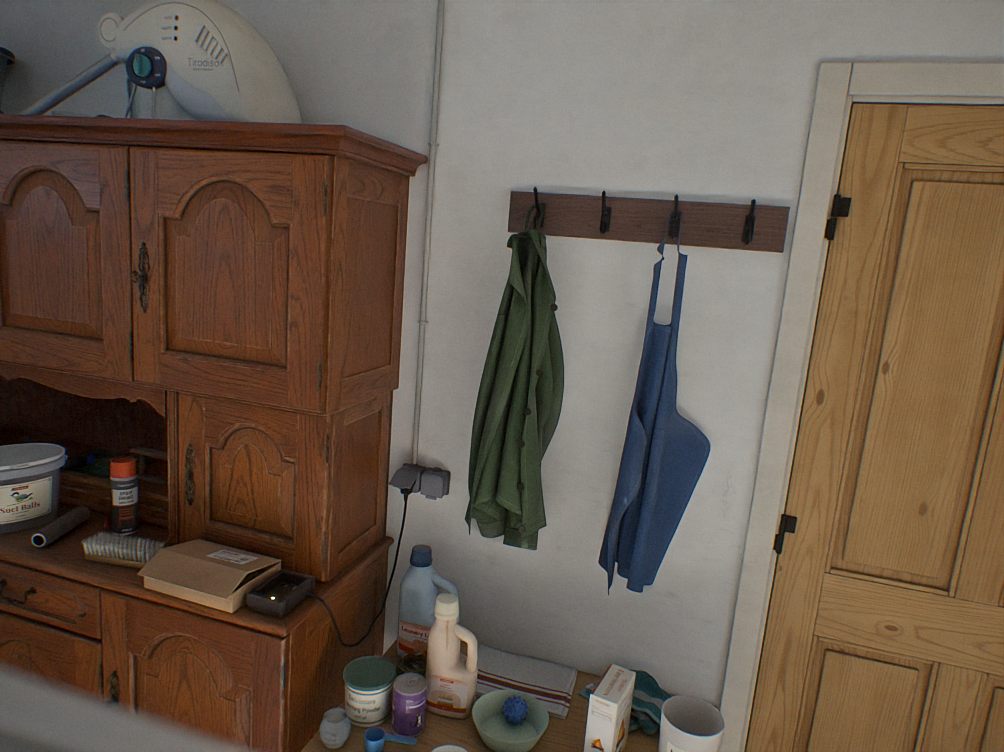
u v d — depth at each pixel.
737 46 1.477
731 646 1.668
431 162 1.702
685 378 1.618
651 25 1.522
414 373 1.826
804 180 1.464
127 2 1.914
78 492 1.931
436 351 1.797
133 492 1.791
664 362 1.570
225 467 1.652
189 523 1.709
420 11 1.671
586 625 1.790
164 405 1.677
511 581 1.835
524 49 1.612
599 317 1.656
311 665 1.600
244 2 1.807
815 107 1.437
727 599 1.669
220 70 1.506
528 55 1.611
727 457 1.617
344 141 1.372
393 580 1.945
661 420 1.578
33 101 2.064
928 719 1.574
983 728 1.554
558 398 1.692
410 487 1.770
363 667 1.578
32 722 0.125
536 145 1.638
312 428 1.559
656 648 1.742
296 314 1.456
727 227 1.521
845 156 1.449
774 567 1.620
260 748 1.528
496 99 1.649
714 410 1.609
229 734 1.553
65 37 1.994
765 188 1.504
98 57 1.971
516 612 1.845
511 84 1.633
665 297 1.603
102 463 2.022
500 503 1.606
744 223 1.507
